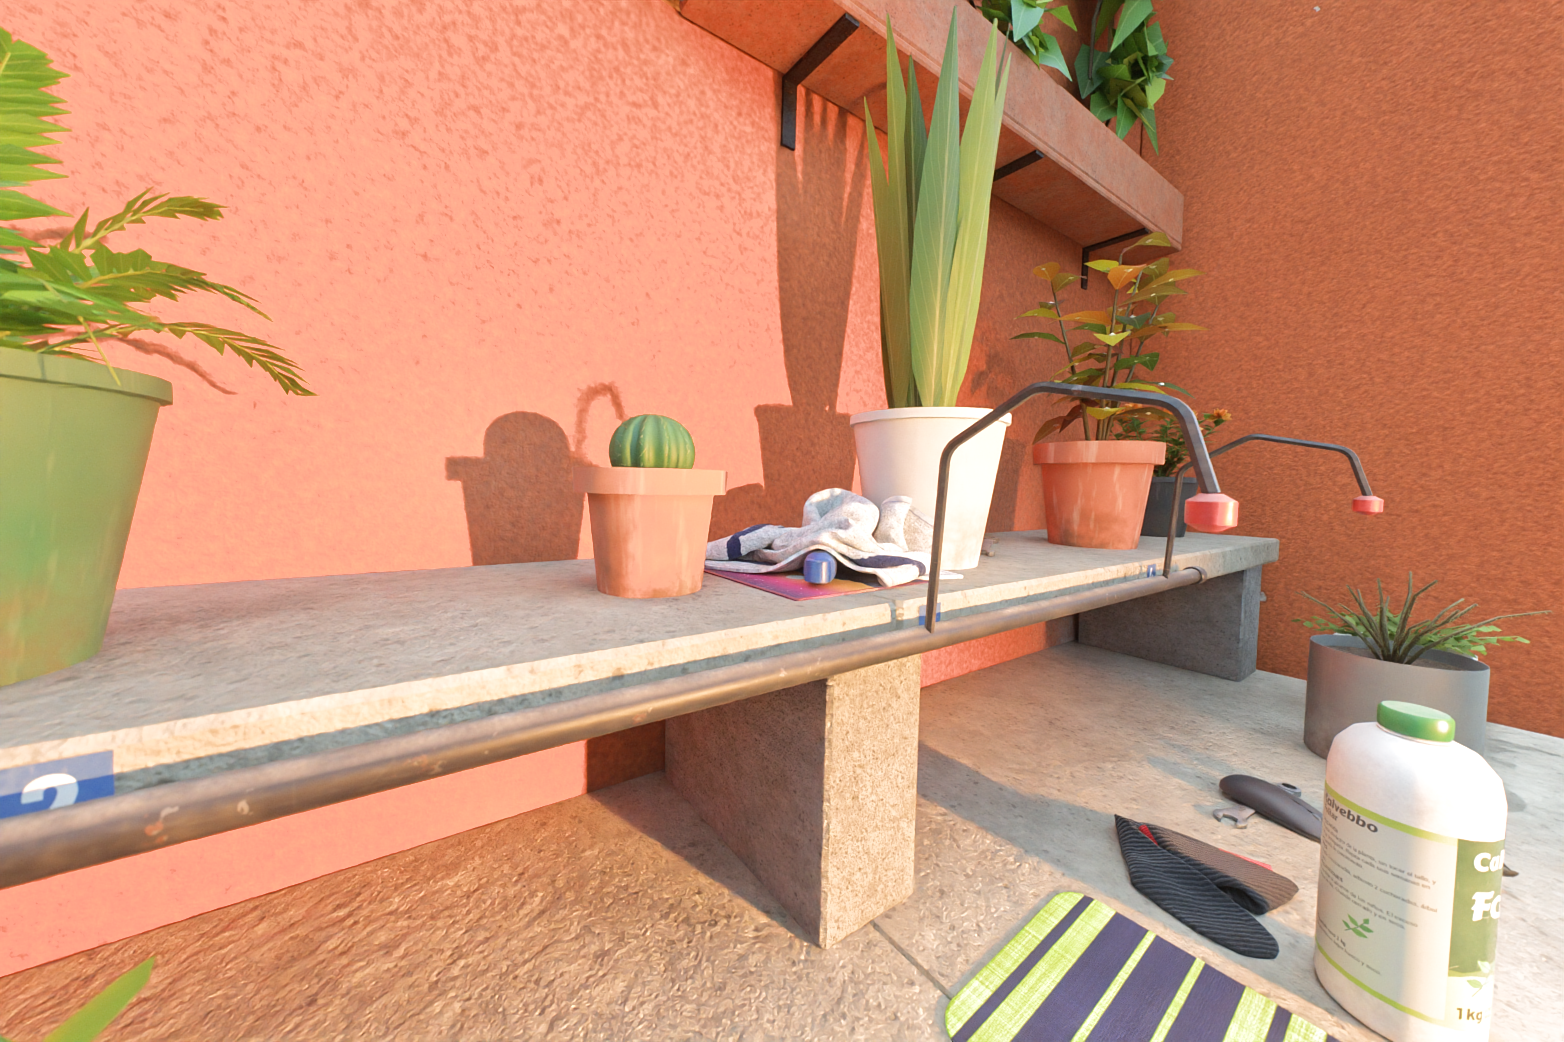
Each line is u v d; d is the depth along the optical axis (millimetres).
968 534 634
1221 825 633
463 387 574
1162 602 1218
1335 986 413
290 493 497
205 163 456
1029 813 648
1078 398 919
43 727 203
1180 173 1415
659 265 695
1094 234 1261
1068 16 953
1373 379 1138
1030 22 886
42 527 243
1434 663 790
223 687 244
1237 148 1319
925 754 785
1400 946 380
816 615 403
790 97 796
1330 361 1190
